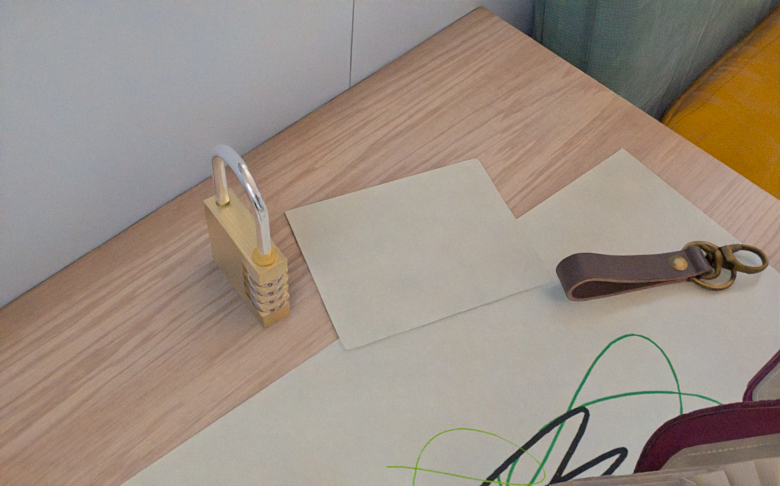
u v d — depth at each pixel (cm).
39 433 35.1
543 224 44.1
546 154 47.4
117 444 35.1
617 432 37.1
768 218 45.8
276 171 45.0
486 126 48.4
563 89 50.9
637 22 54.9
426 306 40.3
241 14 38.5
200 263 41.0
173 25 35.7
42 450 34.7
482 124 48.5
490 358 38.9
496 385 38.1
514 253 42.7
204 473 34.5
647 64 59.1
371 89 49.6
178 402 36.5
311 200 44.0
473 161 46.5
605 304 41.3
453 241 43.0
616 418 37.6
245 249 35.9
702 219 45.2
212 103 41.0
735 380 39.3
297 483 34.6
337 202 43.9
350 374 37.9
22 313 38.5
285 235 42.5
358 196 44.3
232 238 36.2
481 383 38.1
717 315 41.4
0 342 37.5
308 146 46.4
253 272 35.7
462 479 35.3
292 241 42.3
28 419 35.4
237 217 36.9
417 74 50.7
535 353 39.3
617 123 49.4
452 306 40.4
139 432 35.5
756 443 19.2
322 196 44.2
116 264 40.6
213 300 39.8
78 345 37.8
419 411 37.0
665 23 57.7
